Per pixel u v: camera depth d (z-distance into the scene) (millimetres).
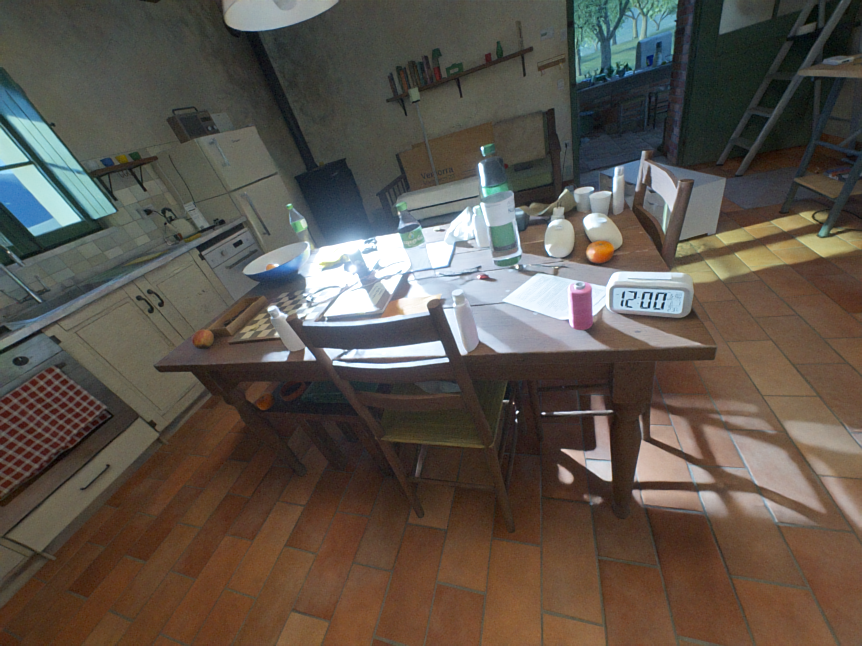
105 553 1436
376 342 651
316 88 3758
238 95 3227
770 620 770
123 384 1740
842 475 950
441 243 1236
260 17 853
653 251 802
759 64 2648
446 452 1373
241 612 1096
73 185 1976
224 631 1064
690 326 577
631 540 964
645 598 857
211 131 2389
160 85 2572
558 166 2857
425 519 1176
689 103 2968
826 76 1722
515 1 2921
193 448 1842
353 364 758
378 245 1441
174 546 1369
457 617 931
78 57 2127
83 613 1244
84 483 1574
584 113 5568
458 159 3115
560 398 1434
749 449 1071
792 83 2327
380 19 3239
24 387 1366
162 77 2590
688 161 3168
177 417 2028
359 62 3500
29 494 1398
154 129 2508
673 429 1191
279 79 3749
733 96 2806
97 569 1383
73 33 2114
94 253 2120
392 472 1343
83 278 2049
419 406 792
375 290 1030
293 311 1083
